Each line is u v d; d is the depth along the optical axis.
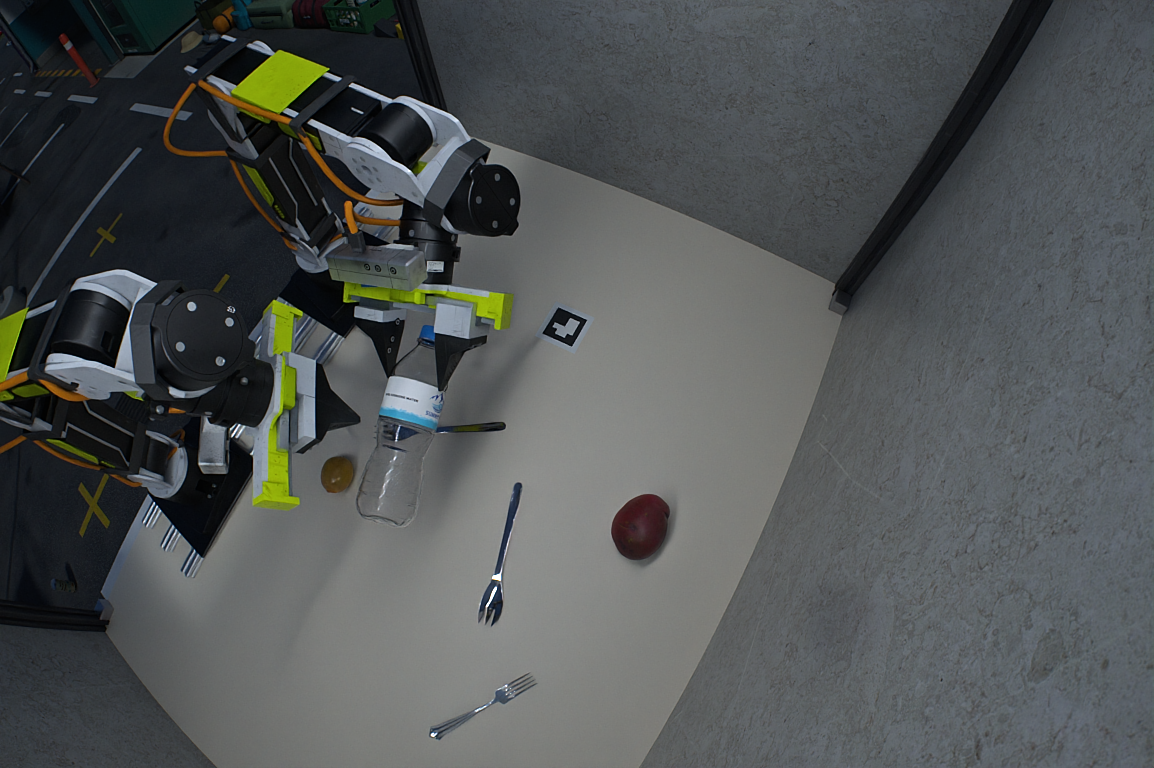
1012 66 0.339
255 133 0.457
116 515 1.499
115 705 0.436
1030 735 0.105
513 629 0.608
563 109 0.788
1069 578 0.131
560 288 0.813
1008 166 0.322
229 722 0.530
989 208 0.344
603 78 0.691
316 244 0.663
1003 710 0.127
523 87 0.782
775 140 0.637
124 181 2.339
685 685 0.574
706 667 0.544
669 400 0.733
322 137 0.370
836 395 0.618
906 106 0.482
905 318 0.474
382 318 0.458
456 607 0.619
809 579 0.408
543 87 0.762
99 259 2.071
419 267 0.377
